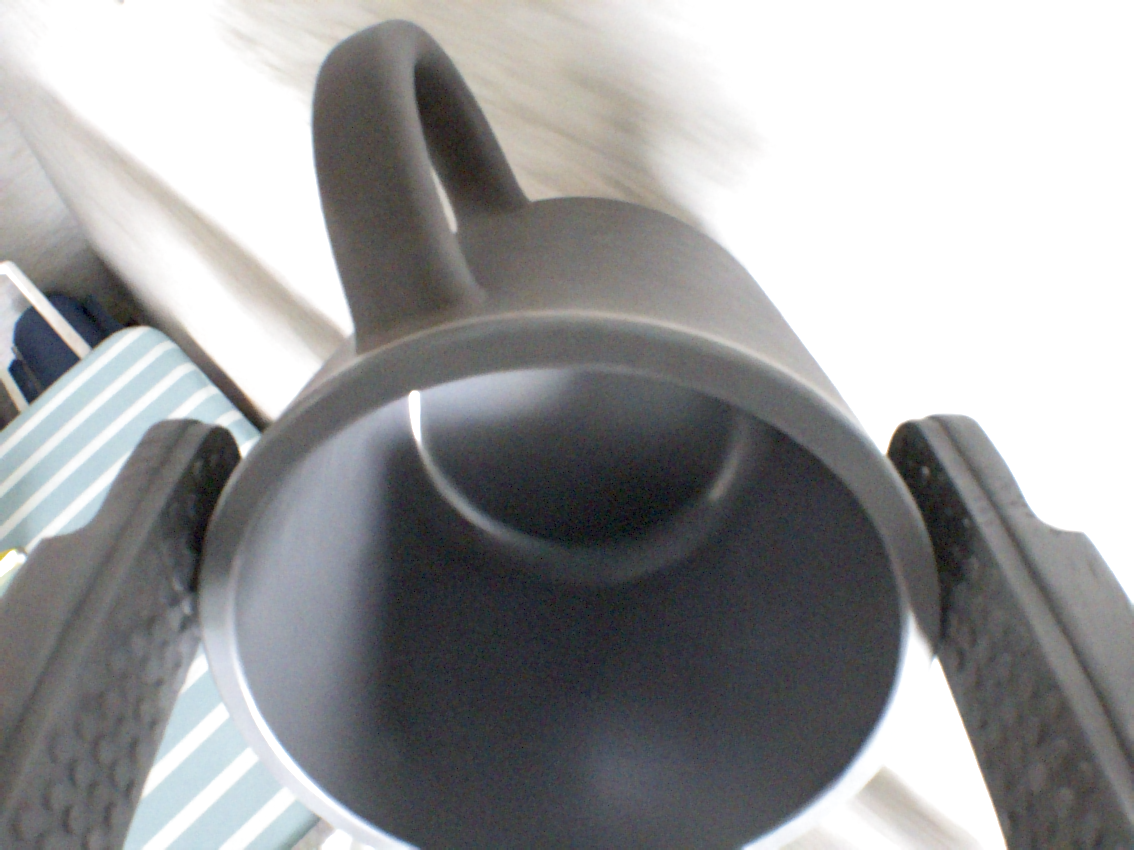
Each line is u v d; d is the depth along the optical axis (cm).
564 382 16.3
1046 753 6.2
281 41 24.2
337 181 7.7
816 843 48.3
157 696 8.0
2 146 108.8
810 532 12.9
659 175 16.5
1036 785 6.2
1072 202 9.9
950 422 9.5
